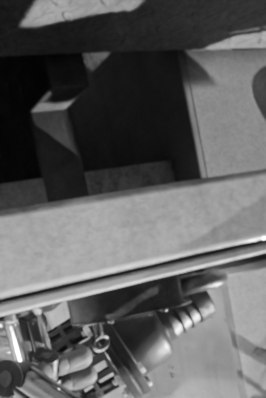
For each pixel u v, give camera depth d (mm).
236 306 736
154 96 749
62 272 212
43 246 209
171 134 737
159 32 593
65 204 213
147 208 227
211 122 709
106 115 873
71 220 213
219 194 242
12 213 204
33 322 266
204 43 652
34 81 627
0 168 799
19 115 687
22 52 569
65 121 681
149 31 585
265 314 757
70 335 442
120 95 823
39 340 270
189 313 431
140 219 226
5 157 769
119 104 831
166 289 292
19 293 207
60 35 548
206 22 592
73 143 686
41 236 208
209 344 778
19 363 204
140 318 422
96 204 217
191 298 429
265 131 747
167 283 291
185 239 235
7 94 710
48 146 673
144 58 747
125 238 223
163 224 230
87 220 216
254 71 736
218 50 710
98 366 1144
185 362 846
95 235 218
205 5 549
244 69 729
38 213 208
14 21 498
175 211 233
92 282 218
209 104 707
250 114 735
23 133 690
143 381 425
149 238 228
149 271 229
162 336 426
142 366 419
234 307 734
